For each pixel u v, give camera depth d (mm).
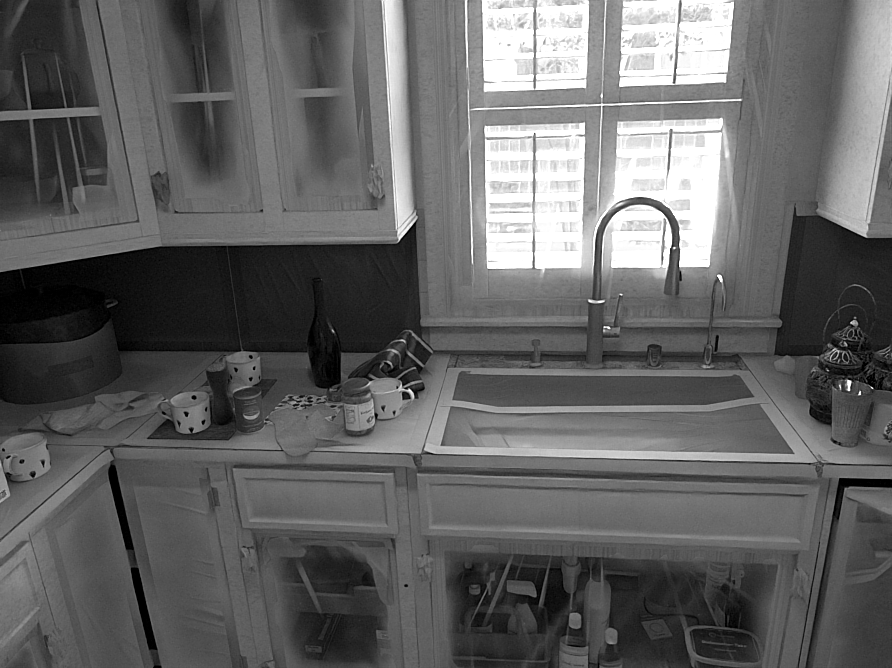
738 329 2049
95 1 1606
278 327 2226
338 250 2109
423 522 1668
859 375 1601
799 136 1866
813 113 1843
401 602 1786
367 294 2149
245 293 2199
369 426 1680
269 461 1648
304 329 2218
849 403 1511
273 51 1642
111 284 2242
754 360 2039
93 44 1624
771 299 2005
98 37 1627
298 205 1763
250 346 2260
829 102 1827
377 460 1613
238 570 1811
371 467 1657
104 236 1730
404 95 1843
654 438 1622
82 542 1650
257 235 1789
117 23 1634
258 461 1652
